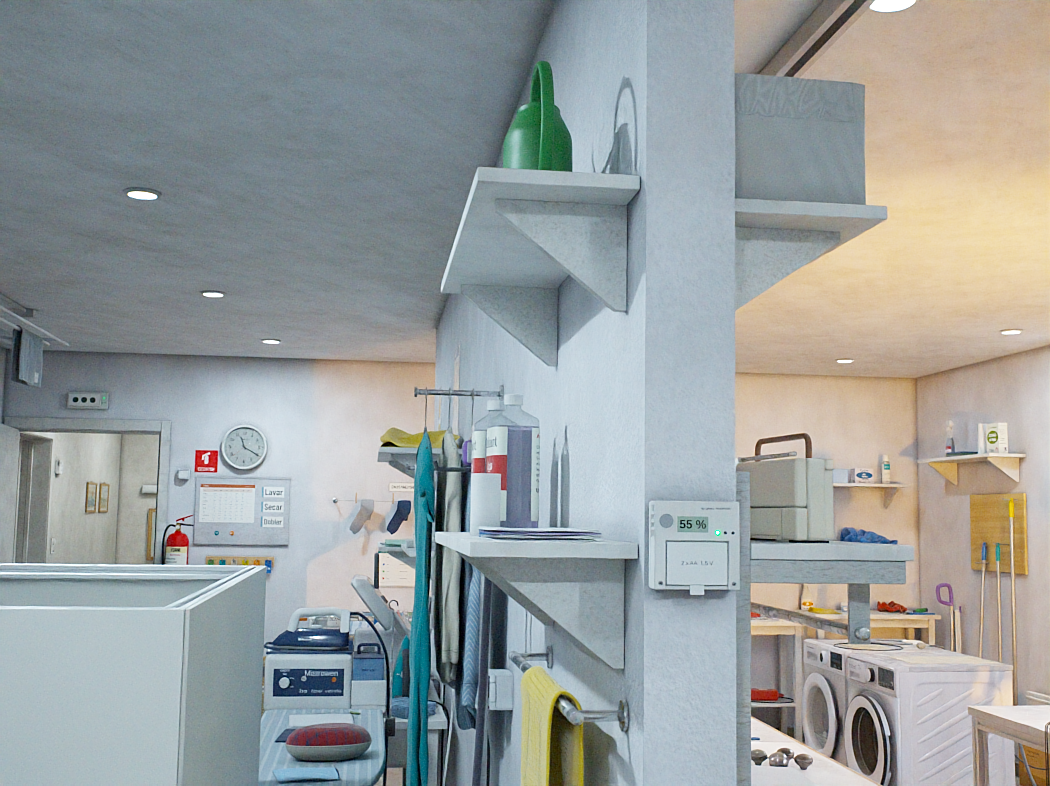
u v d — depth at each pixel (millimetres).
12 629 1415
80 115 3197
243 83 2939
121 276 5391
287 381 8138
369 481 8144
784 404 8595
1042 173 3590
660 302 1542
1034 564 7117
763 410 8569
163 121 3236
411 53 2732
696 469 1526
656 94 1570
